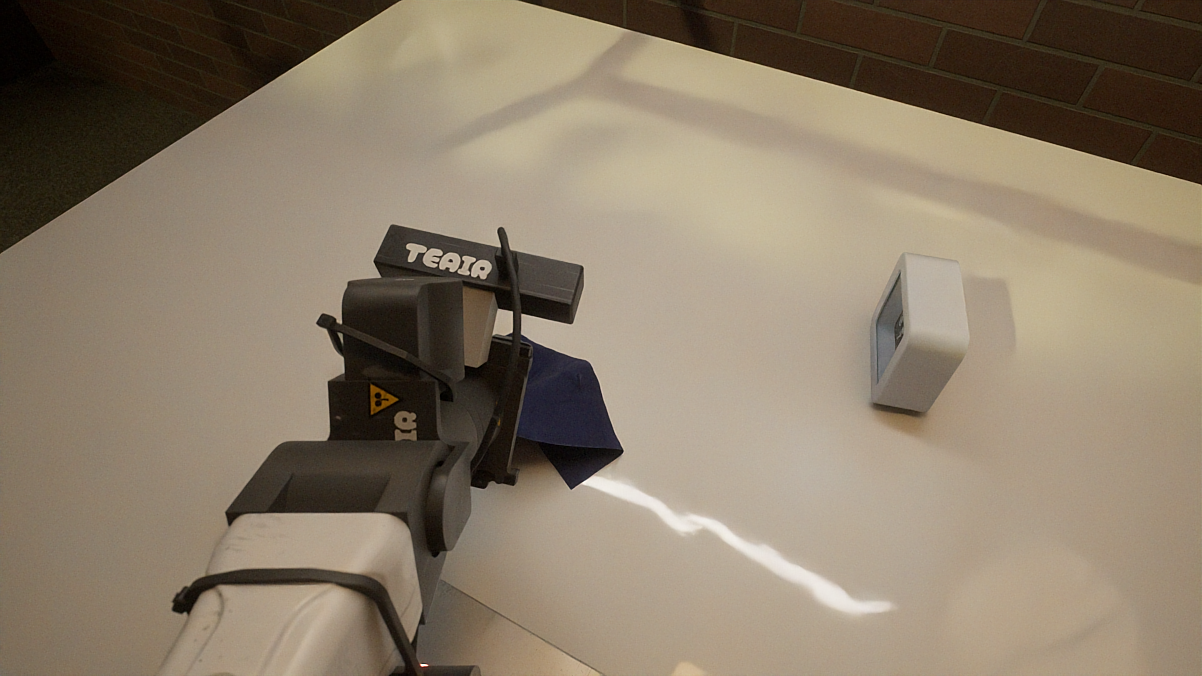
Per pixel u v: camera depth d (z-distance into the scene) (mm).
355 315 306
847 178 857
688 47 1065
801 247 774
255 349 670
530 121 929
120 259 748
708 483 583
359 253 759
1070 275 751
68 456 591
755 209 816
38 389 636
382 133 907
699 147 895
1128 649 499
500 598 519
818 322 702
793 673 487
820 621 511
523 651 478
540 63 1028
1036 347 684
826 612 515
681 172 860
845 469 593
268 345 673
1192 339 693
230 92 2173
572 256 760
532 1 1365
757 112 950
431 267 400
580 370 607
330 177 845
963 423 625
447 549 275
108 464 587
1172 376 662
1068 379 659
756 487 581
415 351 309
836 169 868
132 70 2393
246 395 635
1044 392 648
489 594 520
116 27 2239
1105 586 529
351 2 1619
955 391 648
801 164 874
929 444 610
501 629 488
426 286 322
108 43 2342
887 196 835
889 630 507
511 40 1072
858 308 715
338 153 877
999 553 546
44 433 605
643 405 634
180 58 2177
